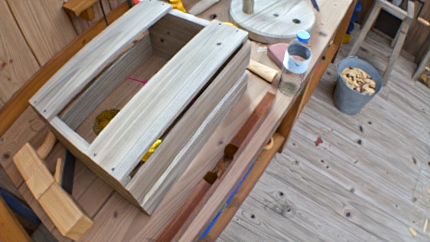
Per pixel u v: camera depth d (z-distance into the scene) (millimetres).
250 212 1393
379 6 1431
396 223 1304
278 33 741
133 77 713
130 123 421
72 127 602
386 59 1685
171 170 496
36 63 652
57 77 480
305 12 802
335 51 1769
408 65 1980
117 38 531
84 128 631
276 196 1435
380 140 1599
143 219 518
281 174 1502
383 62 1982
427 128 1639
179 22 594
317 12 870
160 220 517
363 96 1481
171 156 467
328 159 1542
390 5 1384
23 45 585
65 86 467
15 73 601
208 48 506
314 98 1777
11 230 484
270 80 682
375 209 1362
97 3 734
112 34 539
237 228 1349
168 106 437
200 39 520
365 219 1336
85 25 741
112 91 689
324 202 1406
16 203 714
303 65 574
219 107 566
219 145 604
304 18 784
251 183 1290
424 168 1475
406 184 1427
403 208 1347
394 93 1808
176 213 525
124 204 533
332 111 1721
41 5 573
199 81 463
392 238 1259
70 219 451
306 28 757
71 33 713
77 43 728
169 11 591
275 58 713
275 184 1472
